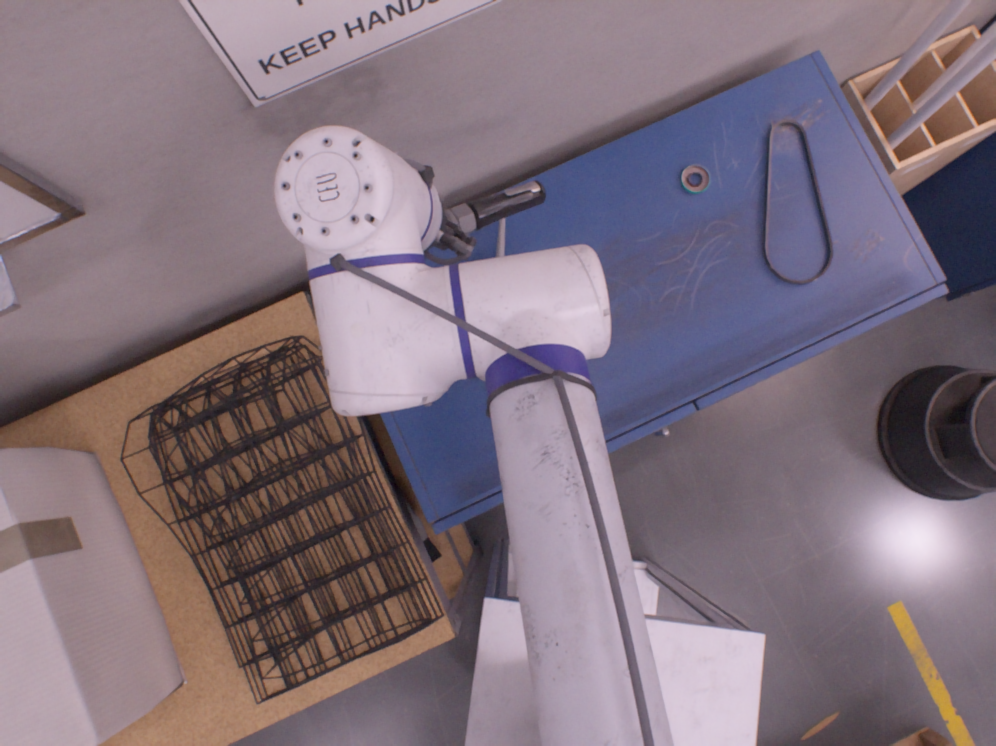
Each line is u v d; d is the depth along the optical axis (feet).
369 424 4.023
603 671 1.505
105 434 3.791
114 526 3.602
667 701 3.856
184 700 3.625
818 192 3.822
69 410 3.808
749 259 3.808
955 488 6.627
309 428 3.793
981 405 6.043
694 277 3.797
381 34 2.374
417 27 2.423
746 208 3.843
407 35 2.440
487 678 3.873
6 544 2.918
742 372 3.734
